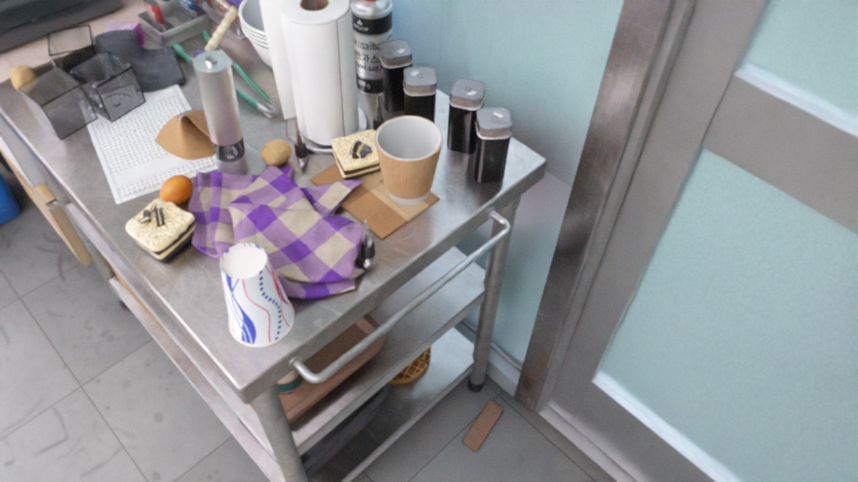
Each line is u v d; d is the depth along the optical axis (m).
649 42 0.861
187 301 0.924
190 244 0.990
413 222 1.026
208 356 0.873
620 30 0.884
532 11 2.976
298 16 0.955
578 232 1.180
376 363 1.281
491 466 1.636
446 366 1.635
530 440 1.681
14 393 1.736
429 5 2.997
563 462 1.645
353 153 1.044
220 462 1.629
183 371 1.614
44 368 1.785
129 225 0.958
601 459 1.649
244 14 1.237
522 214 2.164
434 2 3.015
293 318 0.905
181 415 1.706
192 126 1.082
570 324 1.390
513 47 2.796
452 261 1.447
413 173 0.973
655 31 0.846
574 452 1.662
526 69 2.697
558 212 2.173
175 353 1.644
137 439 1.662
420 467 1.631
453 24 2.901
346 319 0.931
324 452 1.370
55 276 1.983
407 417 1.547
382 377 1.268
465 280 1.414
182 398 1.737
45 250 2.047
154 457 1.633
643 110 0.948
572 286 1.283
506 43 2.814
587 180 1.090
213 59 0.921
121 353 1.819
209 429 1.683
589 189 1.098
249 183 1.072
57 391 1.742
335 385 1.225
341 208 1.042
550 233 2.042
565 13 2.976
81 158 1.105
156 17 1.284
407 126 1.023
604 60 2.749
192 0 1.309
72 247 1.742
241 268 0.807
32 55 1.281
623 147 1.003
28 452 1.634
